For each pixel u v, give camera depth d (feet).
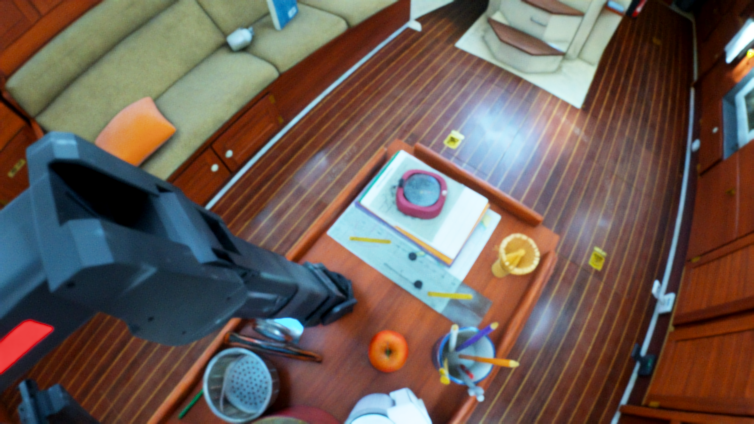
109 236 0.315
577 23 5.178
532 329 3.786
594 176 4.767
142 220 0.501
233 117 4.126
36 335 0.304
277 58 4.218
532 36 5.561
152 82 3.826
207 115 3.783
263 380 1.500
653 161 4.888
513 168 4.858
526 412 3.332
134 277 0.331
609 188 4.661
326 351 1.573
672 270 3.934
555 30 5.328
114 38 3.373
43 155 0.330
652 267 4.040
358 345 1.585
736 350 2.064
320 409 1.435
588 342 3.653
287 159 5.035
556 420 3.253
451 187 1.854
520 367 3.585
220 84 3.990
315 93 5.487
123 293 0.331
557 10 4.932
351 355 1.562
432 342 1.581
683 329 2.985
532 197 4.625
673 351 2.957
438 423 1.398
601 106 5.466
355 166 4.936
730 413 1.728
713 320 2.621
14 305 0.256
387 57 6.069
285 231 4.488
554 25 5.219
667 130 5.220
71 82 3.195
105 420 3.233
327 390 1.484
